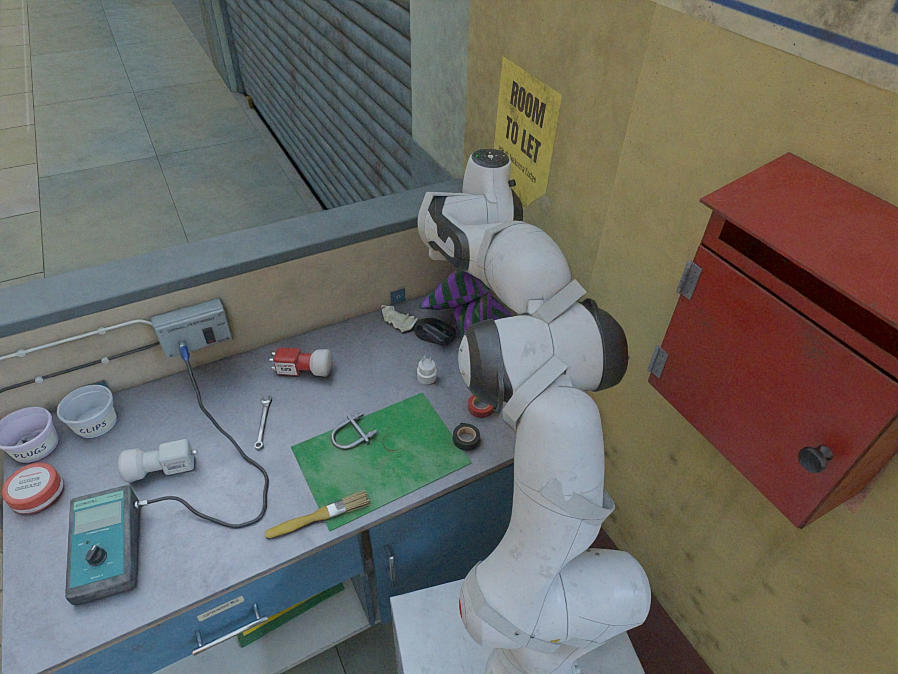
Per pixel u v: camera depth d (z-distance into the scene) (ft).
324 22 7.754
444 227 3.142
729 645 3.705
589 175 3.510
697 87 2.660
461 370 2.477
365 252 4.523
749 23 2.352
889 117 2.019
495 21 3.873
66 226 10.167
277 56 10.492
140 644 3.211
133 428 3.987
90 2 19.667
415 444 3.946
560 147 3.673
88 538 3.239
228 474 3.747
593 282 3.800
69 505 3.561
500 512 4.441
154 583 3.236
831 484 2.207
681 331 2.661
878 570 2.598
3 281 9.063
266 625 4.613
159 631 3.220
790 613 3.151
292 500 3.626
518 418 2.322
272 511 3.569
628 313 3.583
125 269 3.971
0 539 4.566
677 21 2.646
